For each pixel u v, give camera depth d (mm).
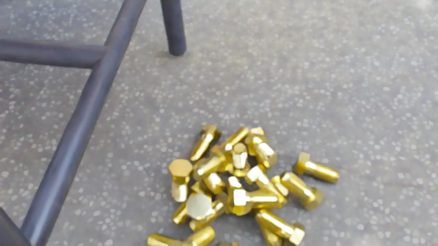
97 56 338
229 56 558
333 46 567
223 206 419
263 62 552
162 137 486
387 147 475
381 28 586
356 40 573
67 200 442
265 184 417
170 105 513
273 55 559
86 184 452
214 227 423
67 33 587
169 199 441
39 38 581
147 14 608
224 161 433
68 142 291
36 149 478
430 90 522
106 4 621
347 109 507
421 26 588
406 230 420
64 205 439
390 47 565
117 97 520
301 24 593
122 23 360
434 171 457
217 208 419
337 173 442
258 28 589
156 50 566
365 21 595
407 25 589
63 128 494
